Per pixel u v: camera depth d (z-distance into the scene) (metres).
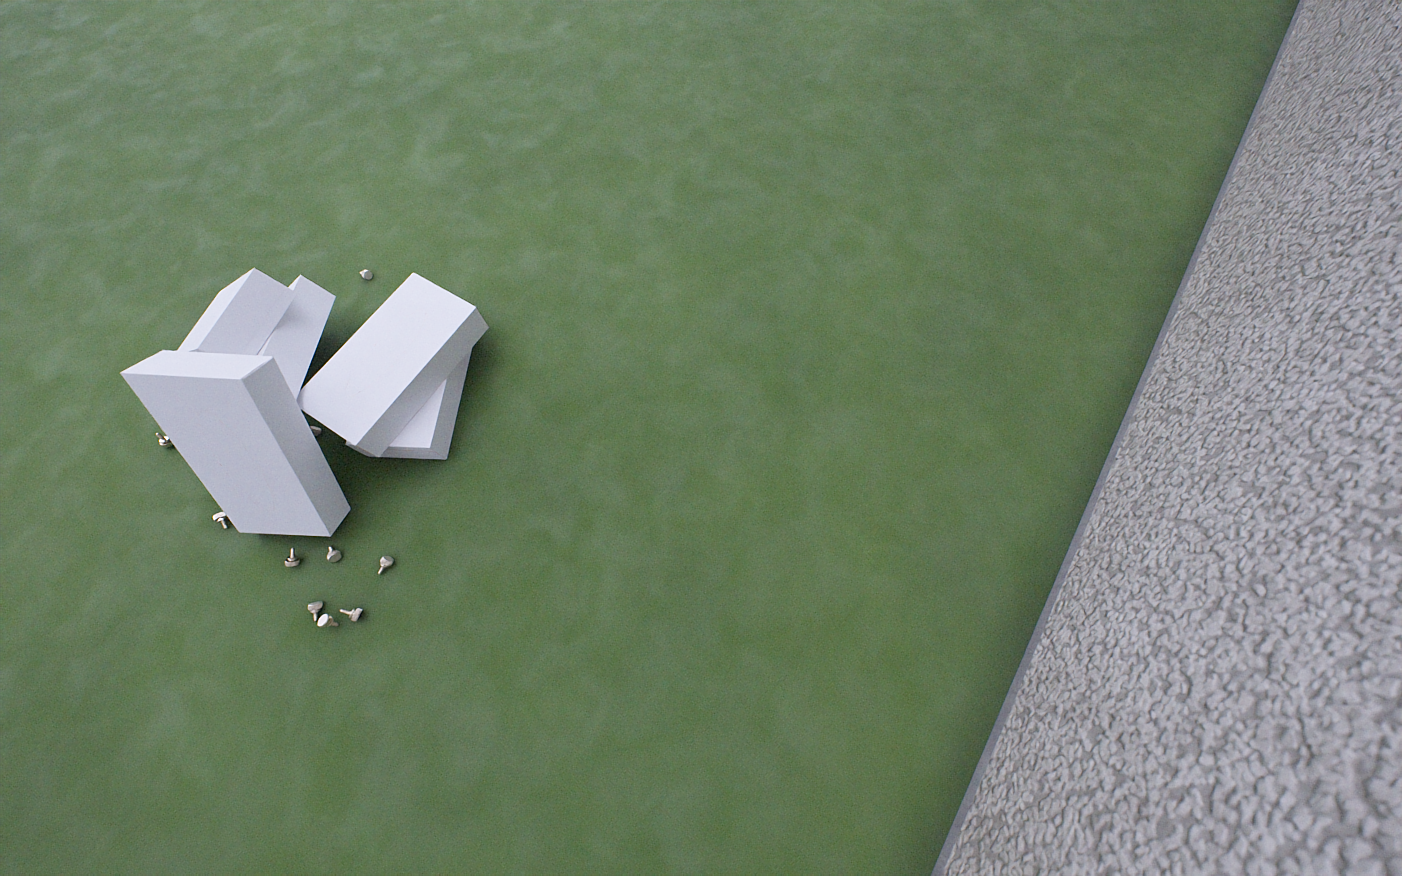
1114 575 0.412
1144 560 0.393
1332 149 0.497
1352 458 0.297
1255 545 0.319
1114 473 0.495
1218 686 0.287
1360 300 0.360
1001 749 0.407
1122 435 0.522
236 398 0.380
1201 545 0.355
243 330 0.459
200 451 0.415
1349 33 0.606
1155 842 0.268
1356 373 0.328
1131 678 0.340
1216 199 0.655
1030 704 0.409
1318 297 0.397
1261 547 0.314
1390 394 0.300
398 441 0.499
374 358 0.491
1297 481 0.319
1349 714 0.229
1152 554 0.389
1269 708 0.258
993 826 0.368
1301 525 0.300
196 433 0.402
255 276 0.463
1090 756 0.332
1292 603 0.279
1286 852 0.220
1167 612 0.346
